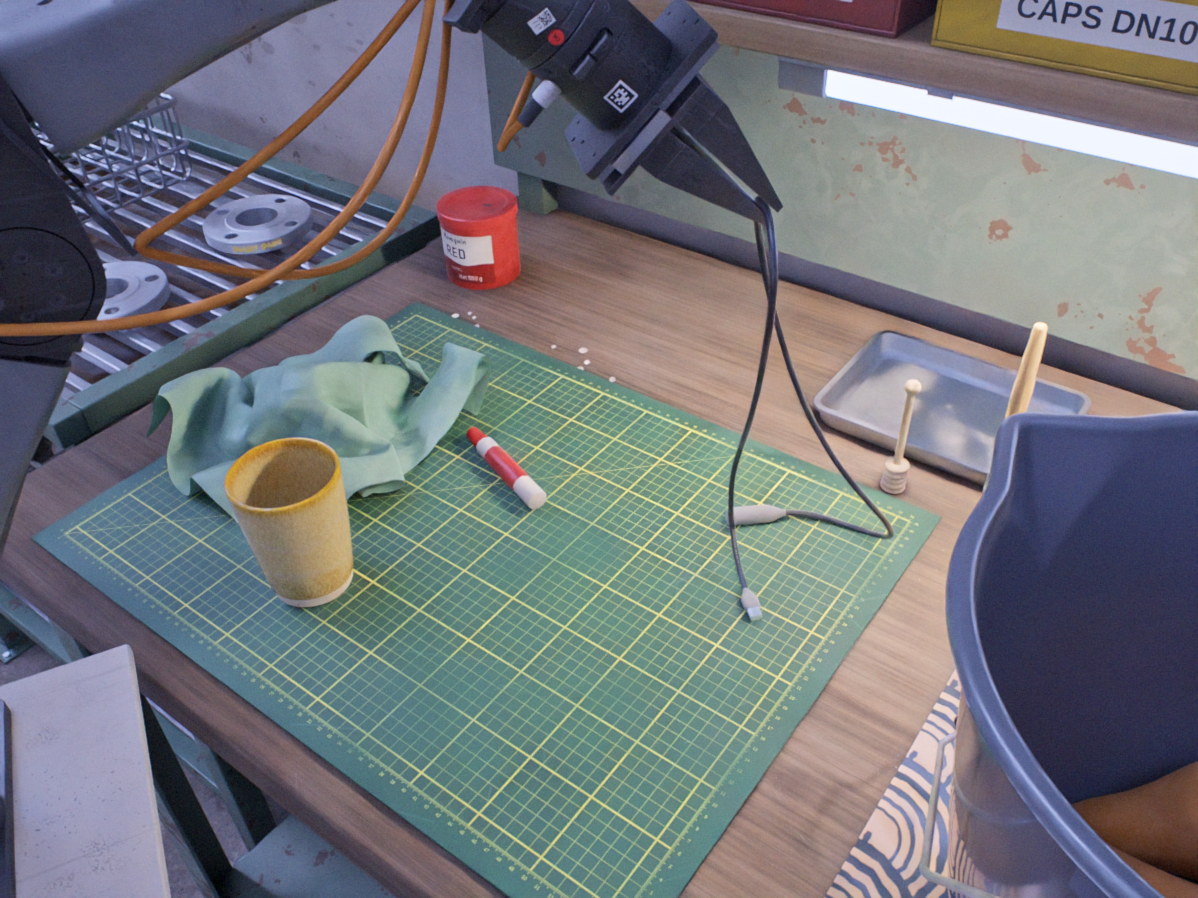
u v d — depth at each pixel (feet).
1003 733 1.152
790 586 2.545
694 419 3.081
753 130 3.295
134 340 3.465
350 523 2.759
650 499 2.807
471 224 3.548
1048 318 3.029
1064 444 1.601
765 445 2.978
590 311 3.589
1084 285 2.910
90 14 1.309
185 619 2.504
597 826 2.052
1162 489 1.645
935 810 1.504
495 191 3.721
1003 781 1.240
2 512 1.572
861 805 2.084
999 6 1.911
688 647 2.403
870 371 3.243
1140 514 1.670
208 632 2.470
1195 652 1.817
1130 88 1.833
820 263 3.412
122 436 3.094
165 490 2.882
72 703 2.208
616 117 1.826
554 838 2.034
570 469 2.913
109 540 2.728
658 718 2.250
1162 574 1.742
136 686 2.261
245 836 4.745
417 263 3.885
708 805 2.082
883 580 2.554
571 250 3.937
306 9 1.464
